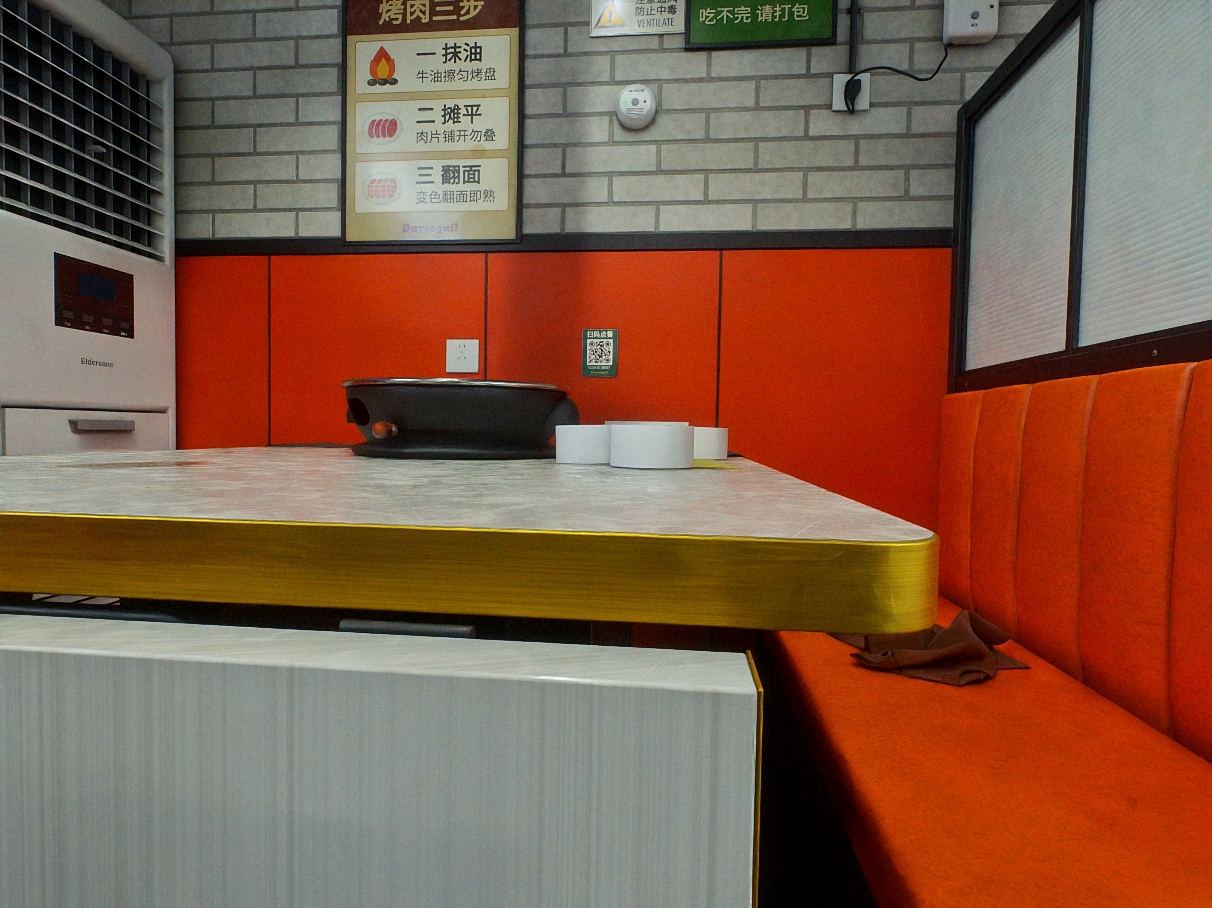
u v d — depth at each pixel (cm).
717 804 24.5
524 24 173.7
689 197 170.6
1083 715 83.2
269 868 26.5
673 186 171.0
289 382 184.2
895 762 71.0
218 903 26.8
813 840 98.6
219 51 182.9
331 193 180.9
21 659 27.4
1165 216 92.9
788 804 123.3
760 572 28.9
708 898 24.6
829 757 76.1
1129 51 100.9
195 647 27.7
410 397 90.8
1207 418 77.2
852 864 79.6
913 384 166.3
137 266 171.4
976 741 75.5
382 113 178.0
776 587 28.9
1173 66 91.9
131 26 168.1
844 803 67.4
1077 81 112.2
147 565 32.1
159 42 184.8
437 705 25.5
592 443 86.0
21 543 32.8
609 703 24.8
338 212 180.9
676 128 170.4
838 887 104.0
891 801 64.2
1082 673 101.8
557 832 25.2
